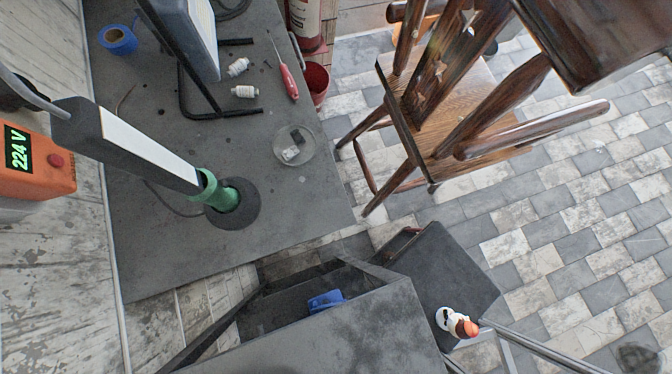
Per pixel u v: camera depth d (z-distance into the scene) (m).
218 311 0.640
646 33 0.196
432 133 0.689
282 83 0.467
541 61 0.284
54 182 0.230
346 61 1.527
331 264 1.084
